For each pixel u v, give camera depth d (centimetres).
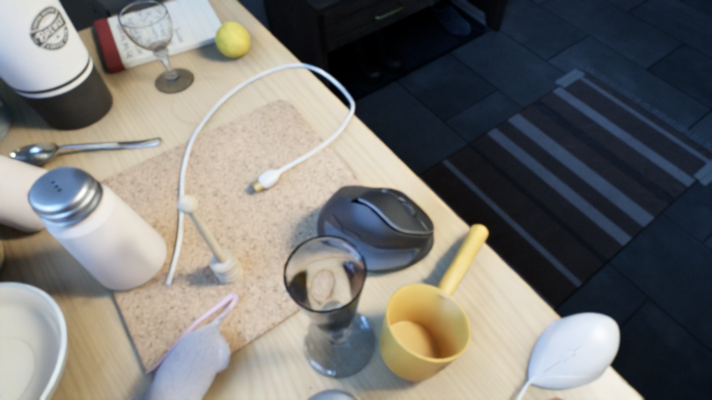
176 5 56.7
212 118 46.6
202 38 52.9
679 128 167.0
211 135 44.6
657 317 125.1
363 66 176.2
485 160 156.2
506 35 198.4
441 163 155.2
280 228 38.5
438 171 153.2
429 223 35.3
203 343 30.4
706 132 166.0
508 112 170.7
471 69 185.1
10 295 32.8
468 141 162.2
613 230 140.4
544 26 202.4
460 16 195.7
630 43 196.0
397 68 179.5
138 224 32.7
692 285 130.7
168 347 32.7
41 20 36.7
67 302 35.0
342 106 47.8
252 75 50.5
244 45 50.1
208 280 35.7
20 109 47.0
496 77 182.3
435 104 173.0
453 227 39.3
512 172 153.3
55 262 37.0
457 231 39.1
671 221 143.4
